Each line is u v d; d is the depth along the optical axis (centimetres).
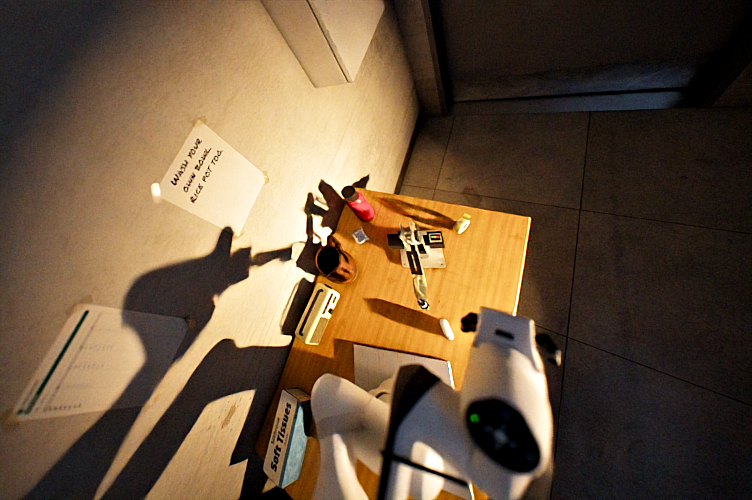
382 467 38.0
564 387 103.4
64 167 46.1
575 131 140.0
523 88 157.0
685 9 101.9
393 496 35.7
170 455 70.4
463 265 84.5
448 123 183.0
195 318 70.5
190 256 66.9
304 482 81.5
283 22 75.4
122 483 61.6
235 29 67.9
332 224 118.1
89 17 46.0
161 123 57.3
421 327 83.1
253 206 80.8
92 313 52.3
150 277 60.0
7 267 42.5
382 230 104.8
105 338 54.6
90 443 55.2
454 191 160.1
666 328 96.7
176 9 56.5
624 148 126.0
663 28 109.1
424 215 98.5
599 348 103.0
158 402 65.7
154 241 59.6
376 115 136.9
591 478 91.3
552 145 142.8
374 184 146.7
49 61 43.0
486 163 157.3
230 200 73.9
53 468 50.9
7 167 41.0
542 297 118.2
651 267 105.1
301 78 89.5
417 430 38.8
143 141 55.1
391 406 42.1
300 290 106.0
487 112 171.2
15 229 42.6
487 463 32.0
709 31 104.3
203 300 71.7
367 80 124.5
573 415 99.2
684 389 89.3
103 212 51.4
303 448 84.4
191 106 61.9
